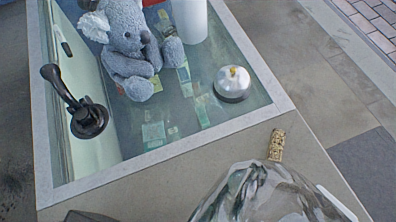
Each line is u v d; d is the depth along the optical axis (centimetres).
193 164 45.3
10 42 203.1
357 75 154.4
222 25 62.5
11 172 148.3
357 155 131.1
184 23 53.3
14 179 145.8
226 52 174.1
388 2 180.1
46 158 49.0
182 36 57.5
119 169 46.4
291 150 44.6
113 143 88.6
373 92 147.9
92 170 61.7
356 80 152.8
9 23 214.8
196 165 45.2
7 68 189.5
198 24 53.9
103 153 74.3
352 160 130.1
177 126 91.2
